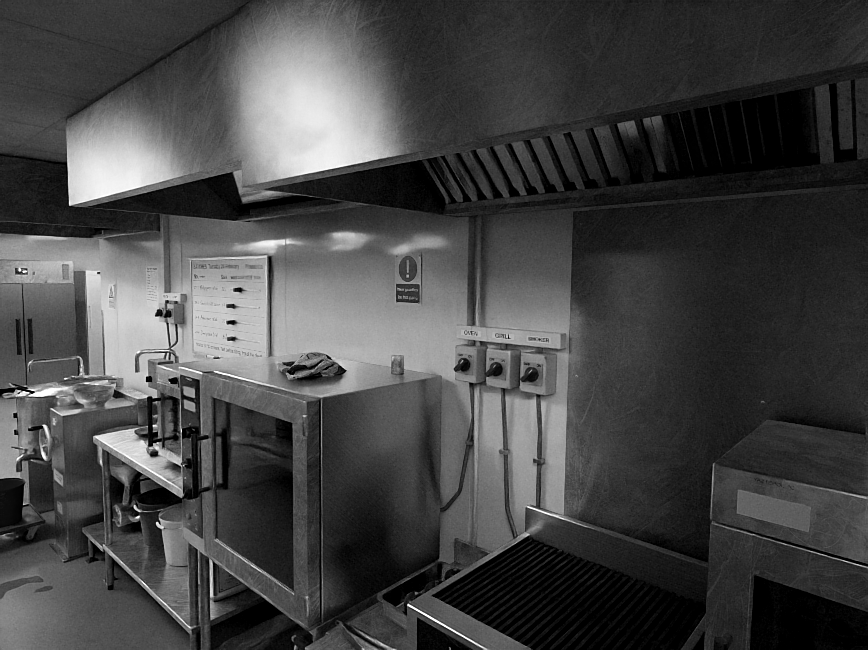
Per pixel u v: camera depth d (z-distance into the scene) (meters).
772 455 1.073
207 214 2.848
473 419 2.026
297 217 2.741
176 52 1.633
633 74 0.722
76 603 3.033
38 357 8.310
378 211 2.343
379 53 1.039
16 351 8.105
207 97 1.520
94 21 1.463
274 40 1.269
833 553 0.906
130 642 2.717
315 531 1.689
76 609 2.978
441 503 2.183
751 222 1.407
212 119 1.507
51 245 9.077
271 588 1.822
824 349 1.317
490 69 0.872
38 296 8.263
